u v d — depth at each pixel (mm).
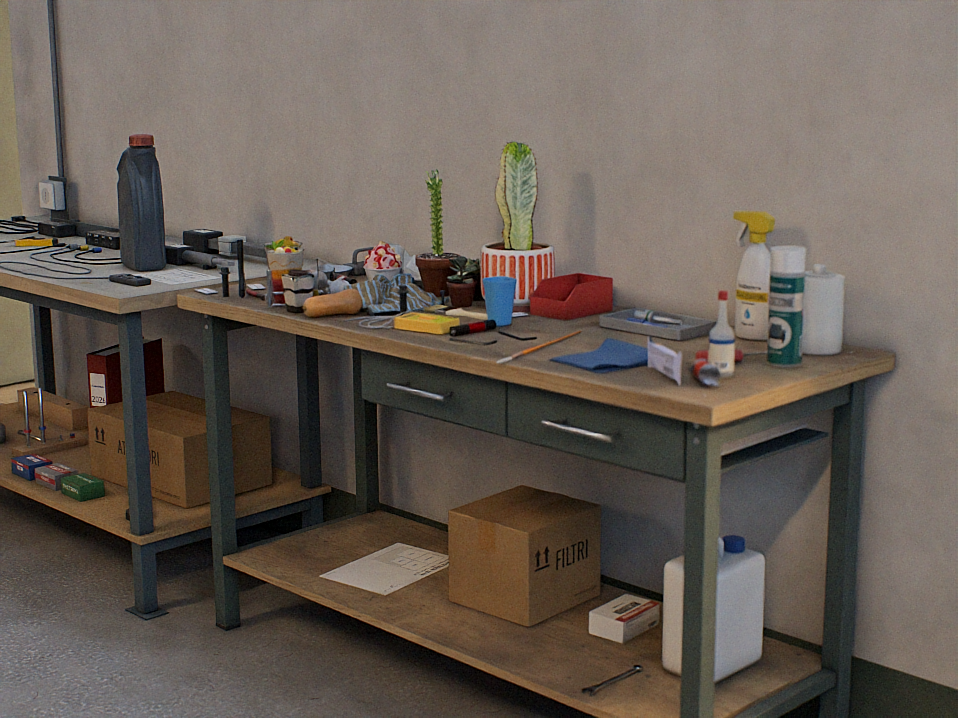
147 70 4715
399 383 3201
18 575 4273
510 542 3362
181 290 3846
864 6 2947
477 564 3443
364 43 3986
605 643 3284
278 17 4220
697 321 3248
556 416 2930
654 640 3297
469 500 3983
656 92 3338
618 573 3649
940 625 3048
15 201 6372
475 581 3456
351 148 4090
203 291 3726
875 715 3193
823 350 2984
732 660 3093
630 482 3575
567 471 3715
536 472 3791
